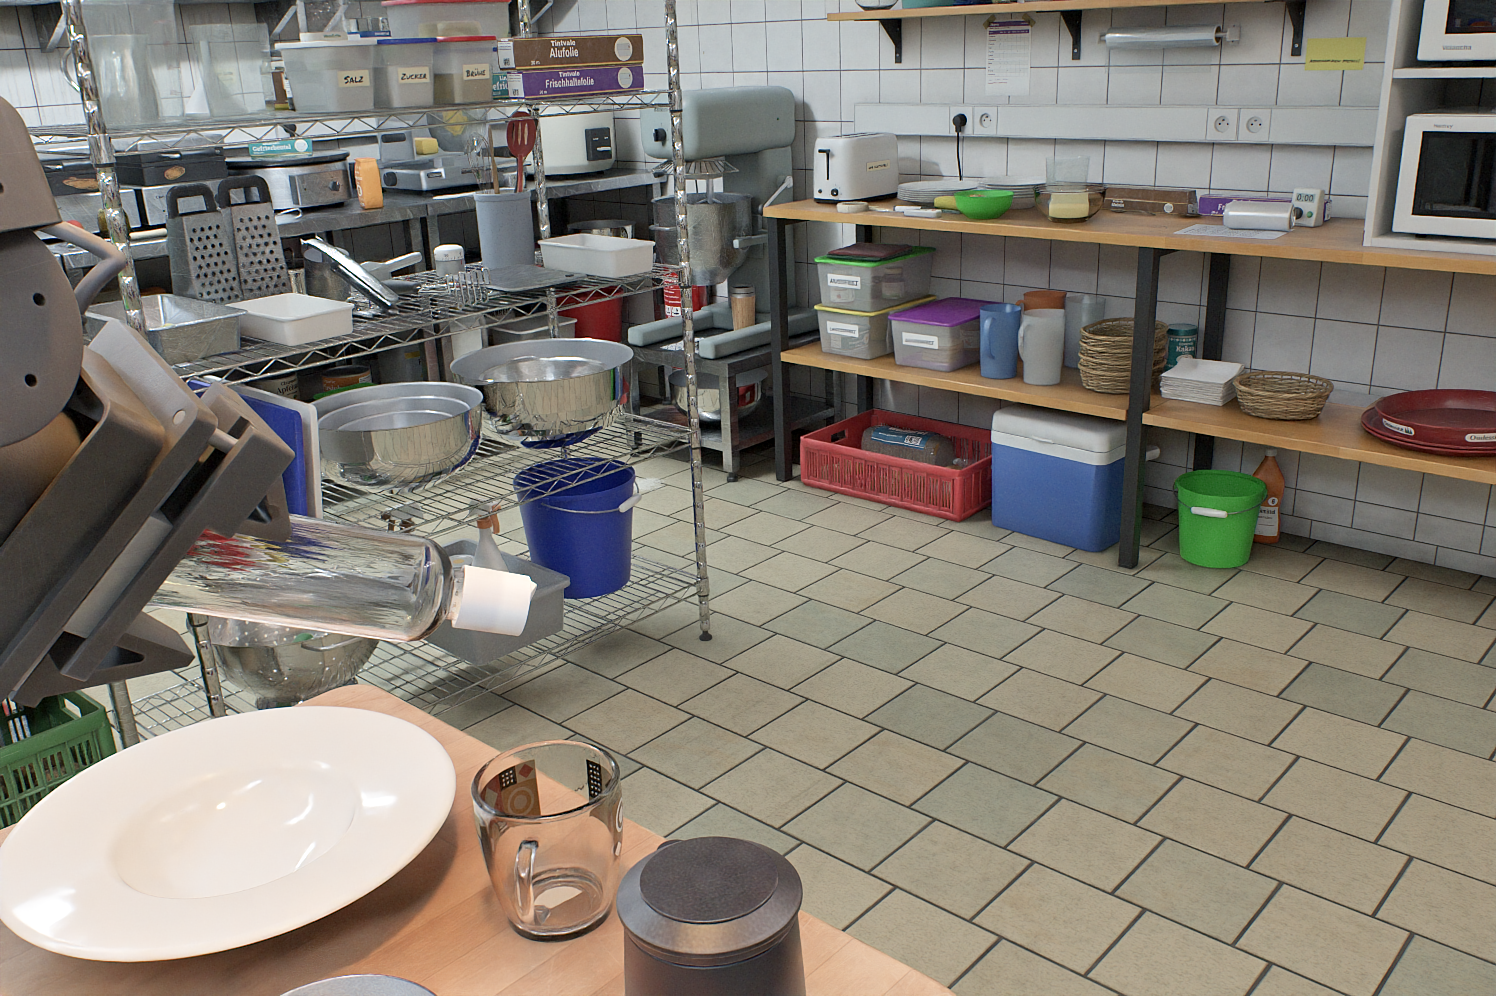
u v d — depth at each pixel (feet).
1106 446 11.047
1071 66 11.770
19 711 7.203
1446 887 6.857
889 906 6.892
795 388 15.201
